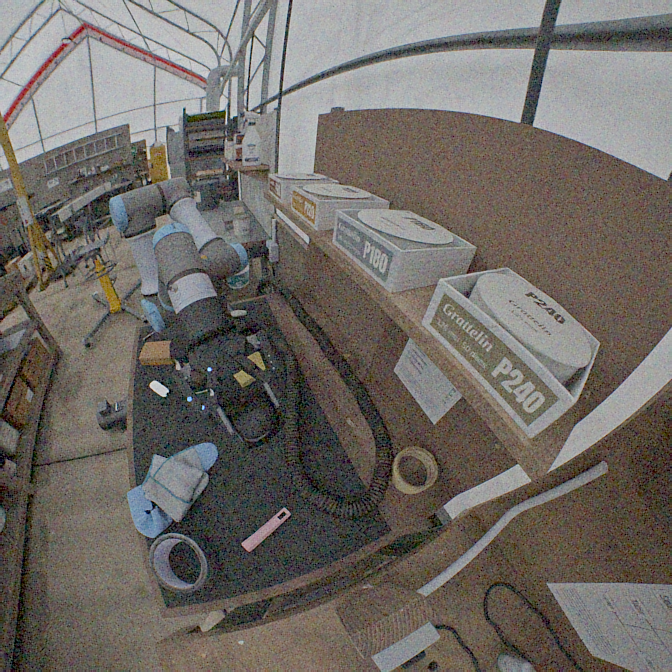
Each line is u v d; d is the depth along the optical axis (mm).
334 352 635
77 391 1250
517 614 185
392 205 400
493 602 218
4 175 1678
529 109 173
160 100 5376
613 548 110
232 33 2210
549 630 138
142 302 455
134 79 4131
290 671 141
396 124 319
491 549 302
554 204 173
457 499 922
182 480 354
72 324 1717
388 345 530
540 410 130
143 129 5866
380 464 433
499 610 202
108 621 353
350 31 622
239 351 304
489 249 267
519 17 174
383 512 389
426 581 272
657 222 80
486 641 160
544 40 94
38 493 638
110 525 735
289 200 494
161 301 374
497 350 157
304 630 203
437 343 207
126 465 1017
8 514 399
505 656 123
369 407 526
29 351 1022
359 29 578
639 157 161
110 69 3289
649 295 104
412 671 140
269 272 1366
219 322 285
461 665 134
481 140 215
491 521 325
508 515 257
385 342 537
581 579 134
